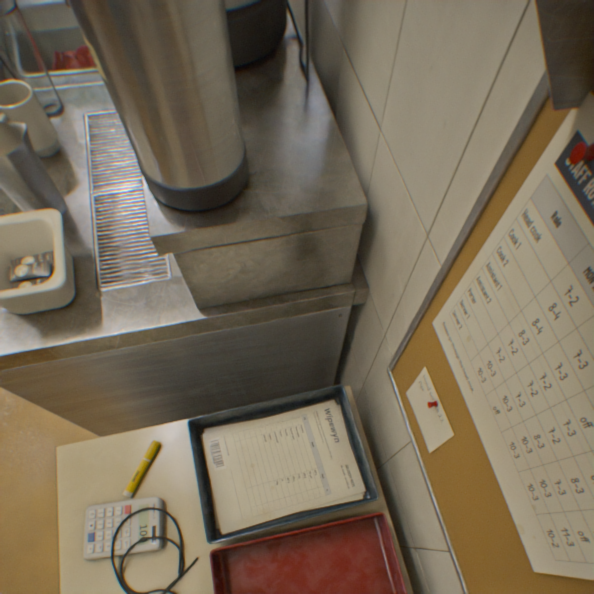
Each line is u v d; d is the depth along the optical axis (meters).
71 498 0.619
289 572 0.590
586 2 0.145
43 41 0.862
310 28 0.601
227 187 0.425
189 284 0.514
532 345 0.255
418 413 0.477
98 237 0.613
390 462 0.703
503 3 0.234
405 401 0.518
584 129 0.187
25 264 0.549
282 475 0.634
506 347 0.282
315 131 0.493
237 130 0.394
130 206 0.639
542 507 0.281
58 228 0.532
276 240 0.476
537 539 0.295
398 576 0.561
